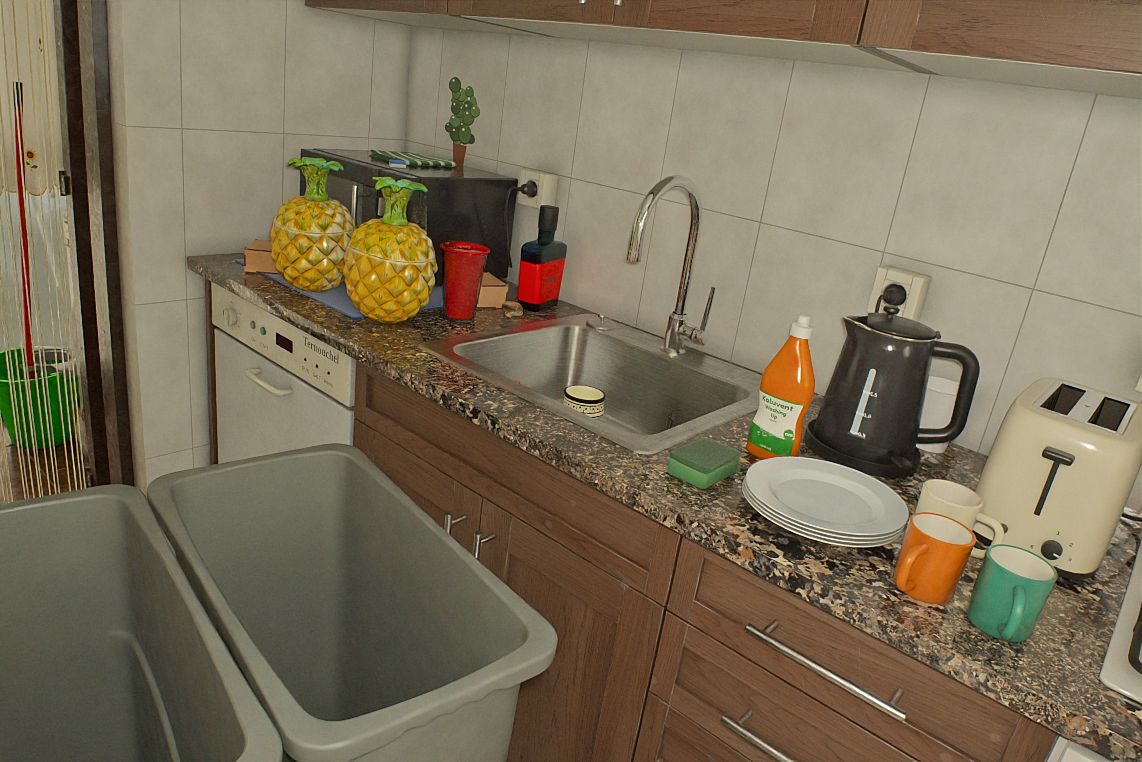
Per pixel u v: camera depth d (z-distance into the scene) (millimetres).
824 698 937
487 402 1228
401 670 1041
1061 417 939
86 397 1989
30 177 2521
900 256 1346
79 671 946
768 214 1496
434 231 1726
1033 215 1199
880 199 1351
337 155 1842
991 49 912
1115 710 723
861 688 859
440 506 1384
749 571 977
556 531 1197
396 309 1483
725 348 1612
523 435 1148
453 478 1349
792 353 1107
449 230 1758
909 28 967
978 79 1199
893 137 1318
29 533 861
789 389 1113
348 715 1193
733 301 1580
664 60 1583
